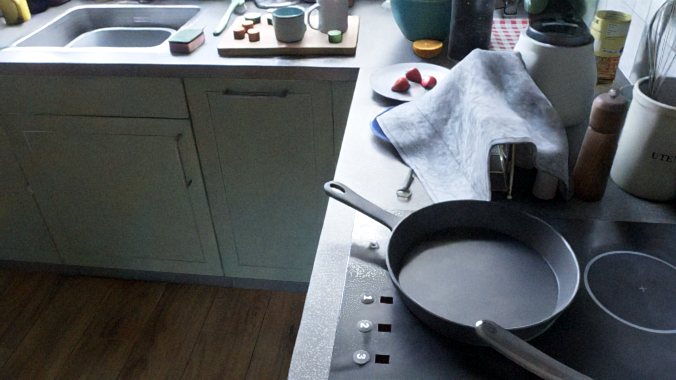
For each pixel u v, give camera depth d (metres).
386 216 0.746
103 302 1.920
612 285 0.684
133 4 1.782
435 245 0.749
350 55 1.356
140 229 1.760
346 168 0.934
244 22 1.451
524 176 0.899
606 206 0.826
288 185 1.578
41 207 1.760
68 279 2.021
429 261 0.723
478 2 1.199
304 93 1.397
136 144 1.560
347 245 0.771
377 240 0.770
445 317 0.644
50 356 1.731
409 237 0.747
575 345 0.611
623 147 0.841
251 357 1.712
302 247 1.716
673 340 0.611
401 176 0.909
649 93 0.828
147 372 1.673
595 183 0.817
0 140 1.616
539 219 0.729
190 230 1.734
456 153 0.910
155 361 1.707
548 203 0.837
